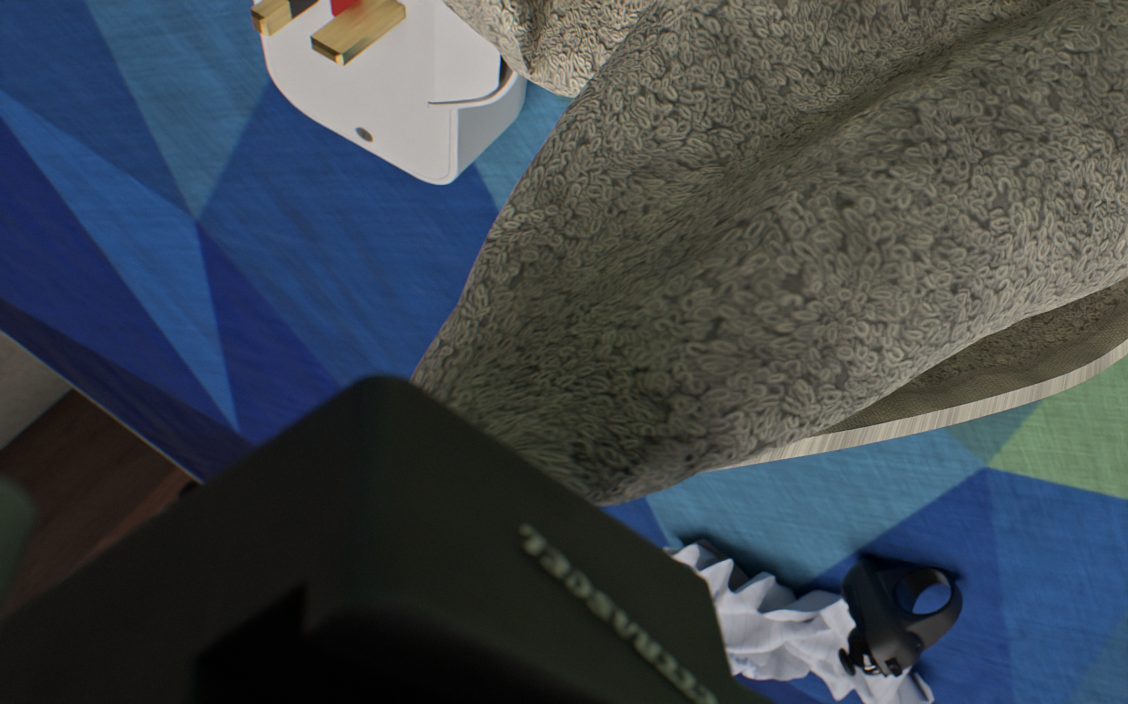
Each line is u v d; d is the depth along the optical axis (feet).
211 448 2.504
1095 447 1.208
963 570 1.577
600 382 0.357
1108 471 1.237
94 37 1.288
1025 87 0.423
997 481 1.343
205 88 1.289
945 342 0.417
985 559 1.524
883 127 0.408
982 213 0.408
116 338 2.130
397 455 0.164
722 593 1.768
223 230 1.575
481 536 0.171
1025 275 0.427
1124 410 1.136
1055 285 0.446
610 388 0.356
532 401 0.357
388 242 1.424
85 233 1.769
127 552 0.175
